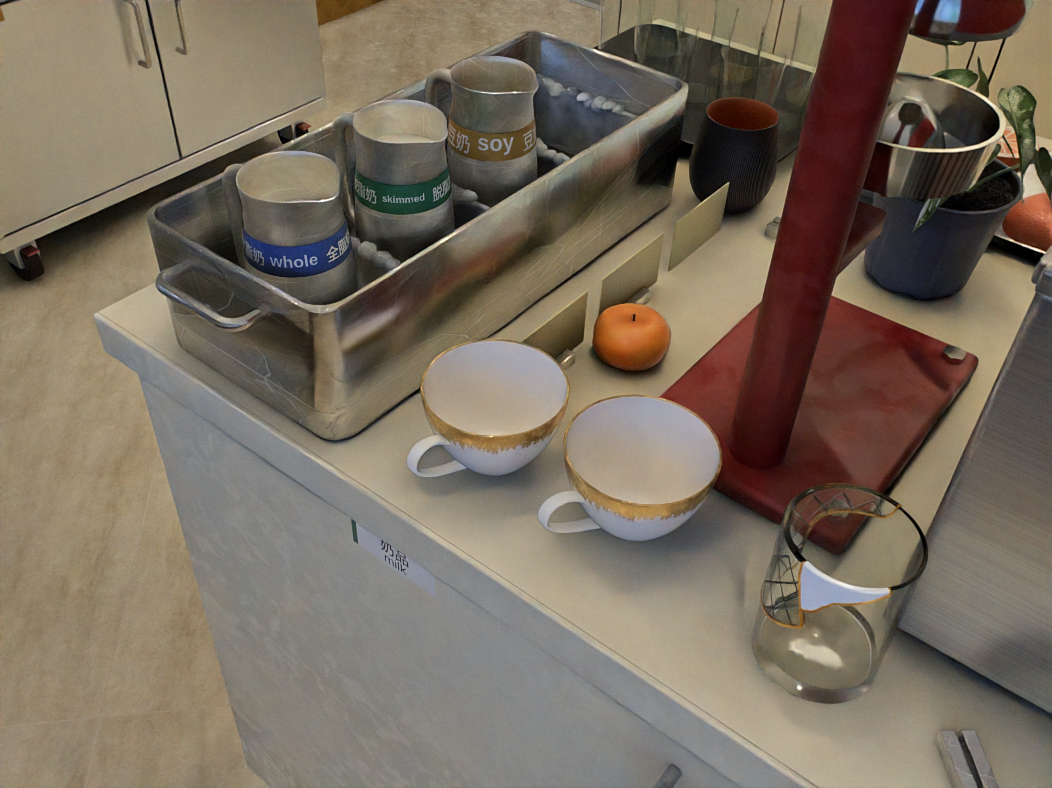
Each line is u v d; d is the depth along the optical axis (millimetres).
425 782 964
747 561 667
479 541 671
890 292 899
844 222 577
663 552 670
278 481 827
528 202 785
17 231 2236
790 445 724
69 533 1818
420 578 756
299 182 745
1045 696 568
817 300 611
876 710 589
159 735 1536
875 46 508
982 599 560
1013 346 476
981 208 835
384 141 806
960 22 570
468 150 847
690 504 616
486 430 737
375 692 929
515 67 863
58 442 1985
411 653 836
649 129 892
